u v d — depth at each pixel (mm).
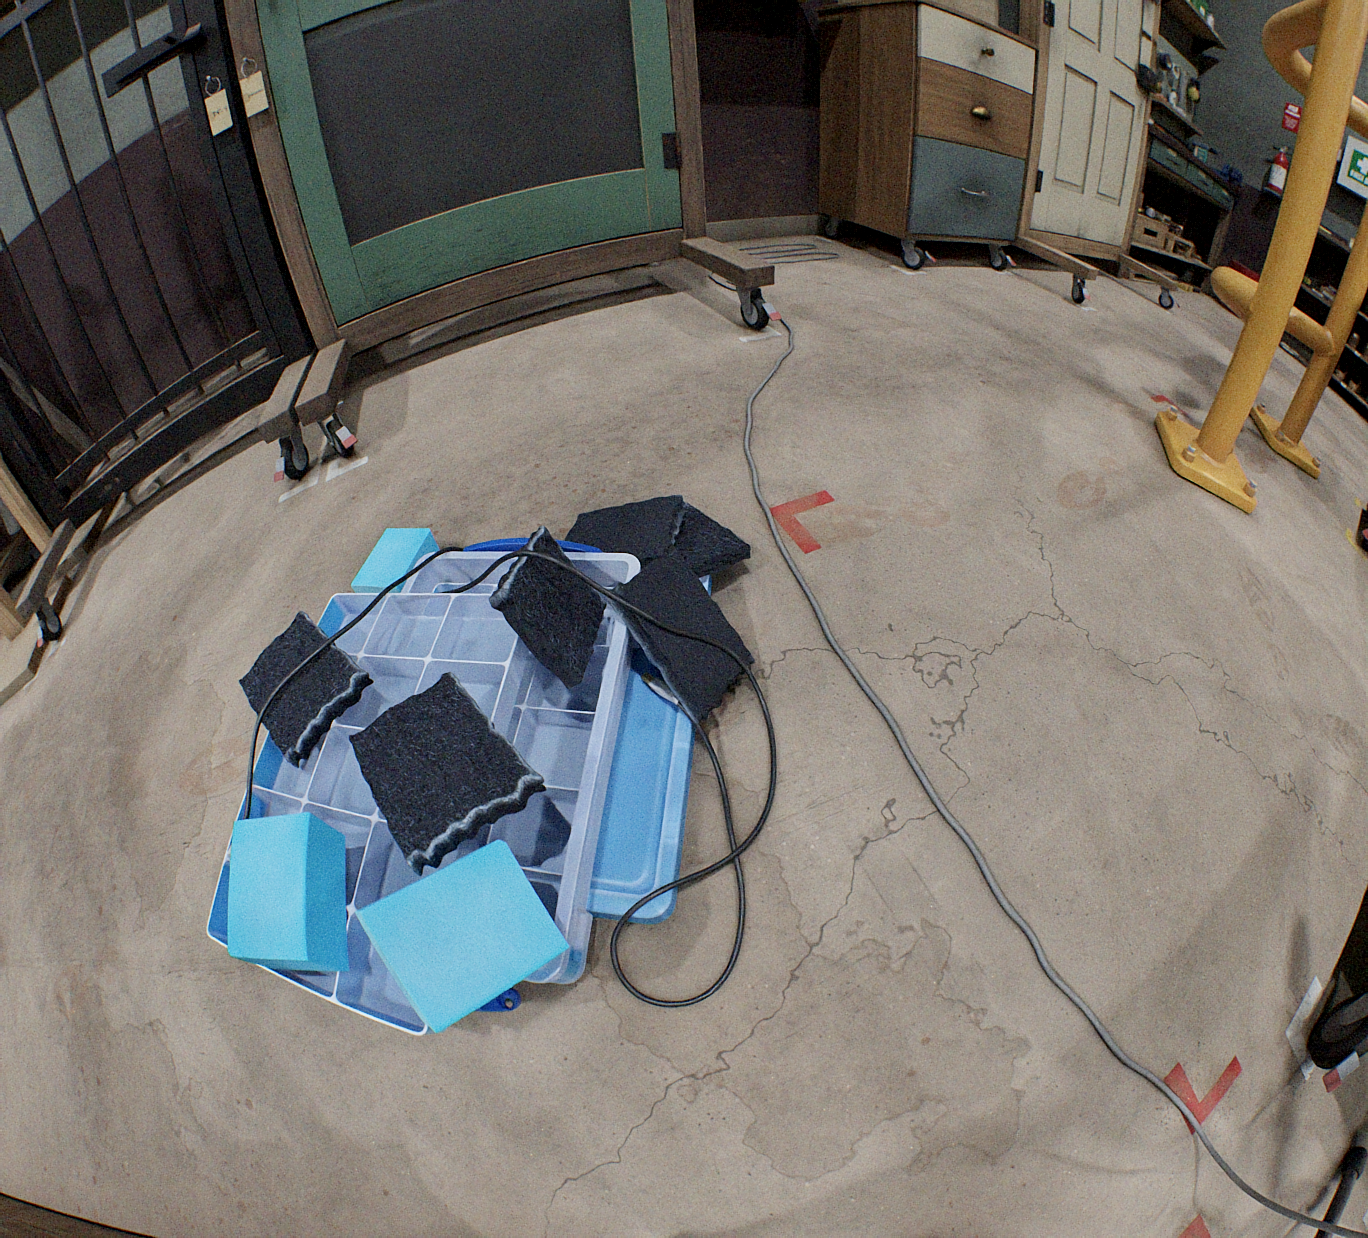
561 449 811
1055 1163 223
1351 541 645
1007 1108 271
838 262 1427
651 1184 263
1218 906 328
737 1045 338
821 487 721
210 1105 237
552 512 718
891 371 938
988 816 436
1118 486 723
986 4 742
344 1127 265
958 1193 228
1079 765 454
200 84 339
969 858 415
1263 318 482
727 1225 236
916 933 381
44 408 605
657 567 500
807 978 368
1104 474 742
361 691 400
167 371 997
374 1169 244
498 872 289
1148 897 358
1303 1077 162
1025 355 1022
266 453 955
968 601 589
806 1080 315
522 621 407
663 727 493
